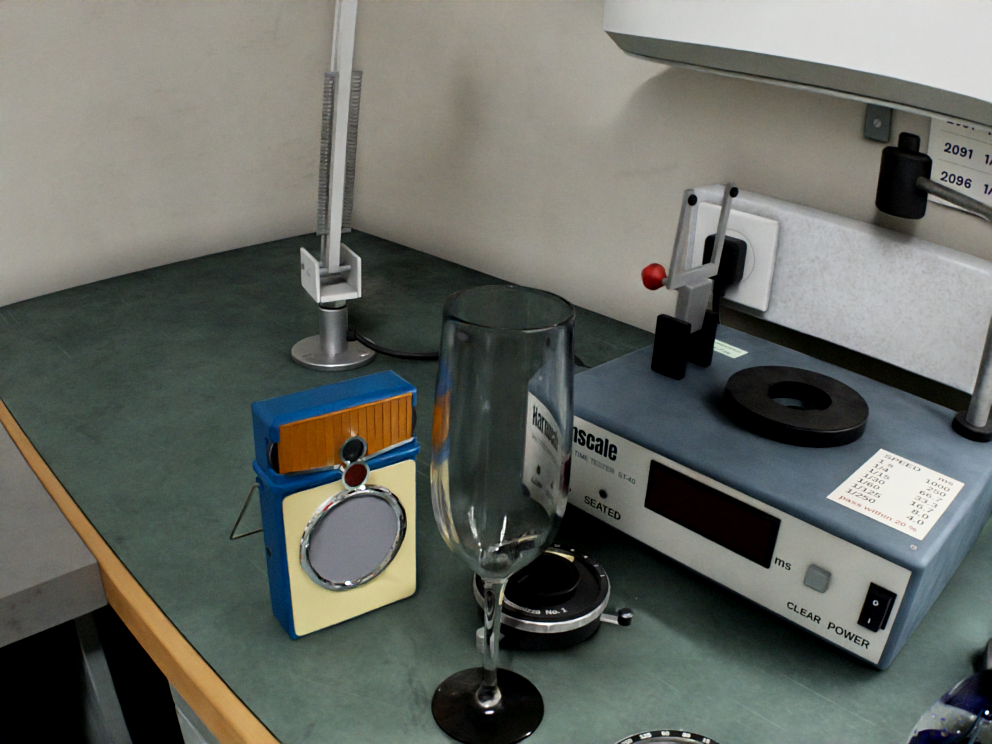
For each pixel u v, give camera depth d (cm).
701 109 80.9
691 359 63.5
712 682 45.1
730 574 50.3
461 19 100.5
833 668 45.8
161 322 90.7
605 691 44.5
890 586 42.3
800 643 47.9
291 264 110.5
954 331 63.8
